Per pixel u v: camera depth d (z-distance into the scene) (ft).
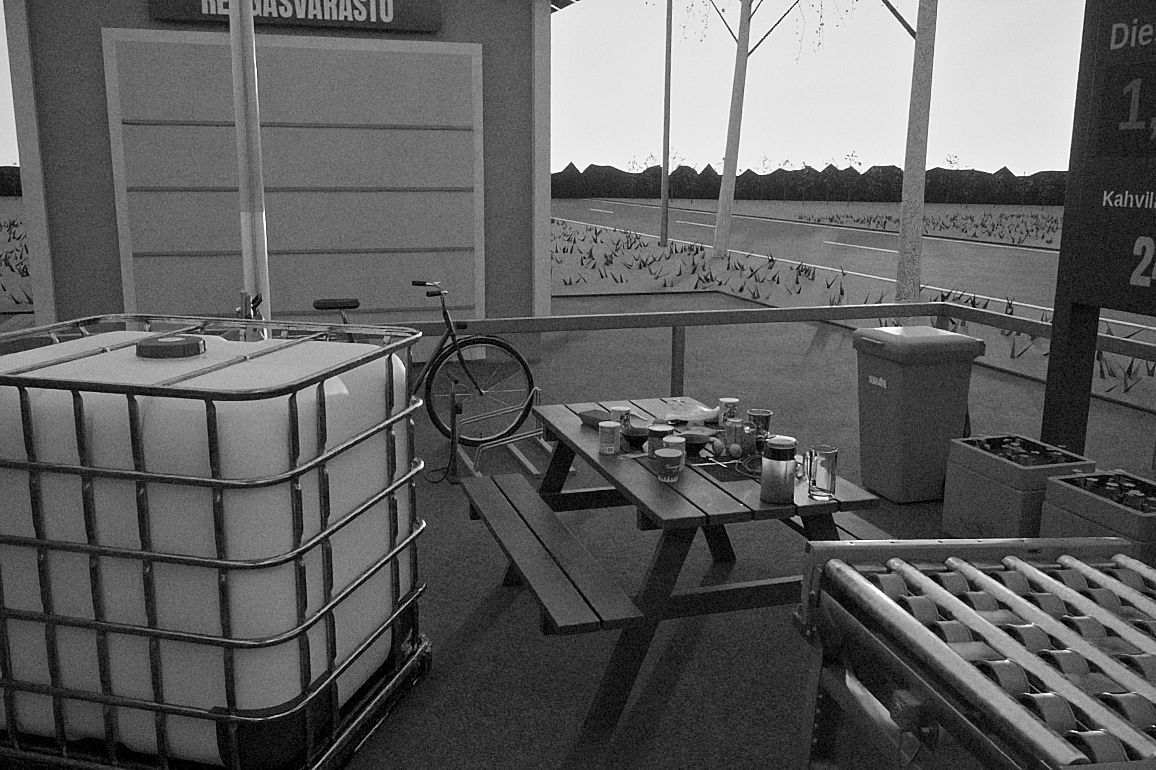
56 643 9.226
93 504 8.820
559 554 11.592
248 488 8.358
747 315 24.452
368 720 10.807
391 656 11.516
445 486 18.650
